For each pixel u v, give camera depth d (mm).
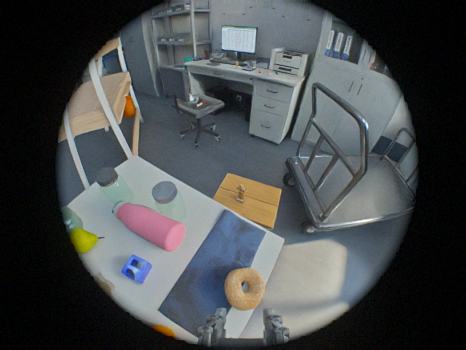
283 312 814
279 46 1818
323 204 943
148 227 347
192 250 387
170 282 332
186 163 1662
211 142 1943
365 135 536
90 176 1467
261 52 1969
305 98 1649
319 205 962
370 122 1434
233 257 379
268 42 1849
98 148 1788
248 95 2461
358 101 1390
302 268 996
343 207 1010
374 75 1180
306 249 1088
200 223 440
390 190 1125
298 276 961
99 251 359
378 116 1360
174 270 351
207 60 1952
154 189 371
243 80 1626
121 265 344
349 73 1292
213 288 328
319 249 1087
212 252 385
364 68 1196
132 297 297
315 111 978
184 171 1580
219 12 1865
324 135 892
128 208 391
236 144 1935
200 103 1619
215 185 1470
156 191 367
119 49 1515
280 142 1895
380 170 1290
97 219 422
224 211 460
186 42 1972
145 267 325
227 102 2553
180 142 1917
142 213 373
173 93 1429
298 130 1916
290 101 1513
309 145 1980
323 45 1265
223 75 1704
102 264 337
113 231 403
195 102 1652
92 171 1517
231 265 365
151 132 2054
